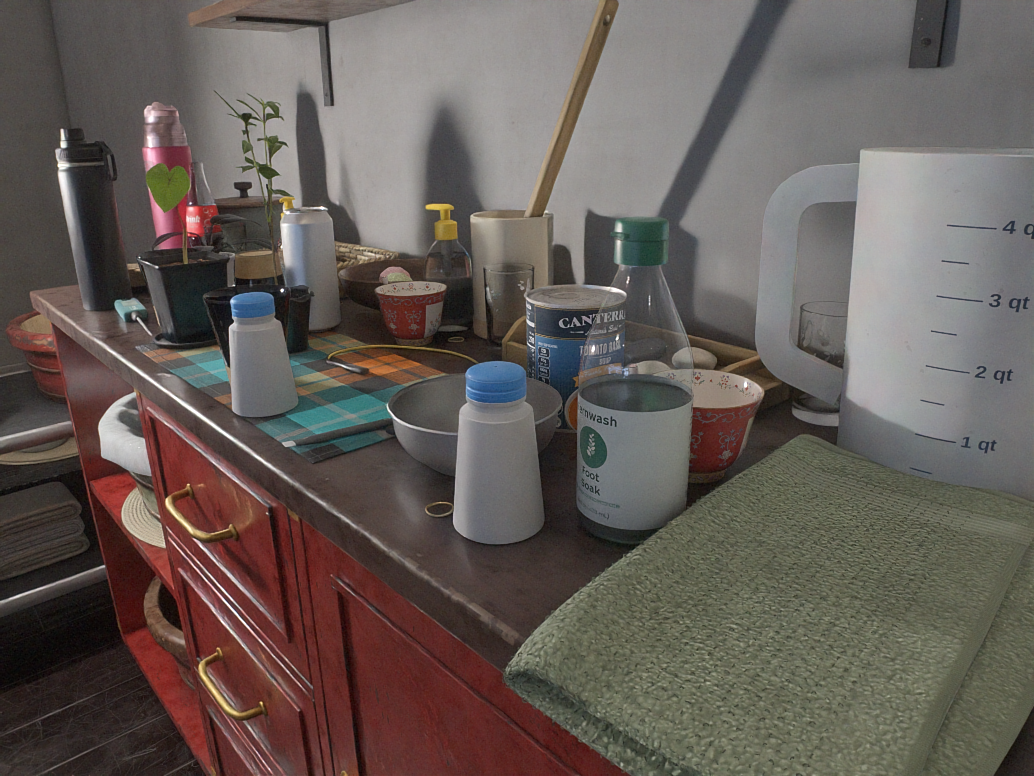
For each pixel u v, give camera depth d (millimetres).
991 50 591
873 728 293
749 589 388
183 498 852
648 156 868
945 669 323
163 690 1368
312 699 711
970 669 330
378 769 624
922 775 276
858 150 689
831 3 675
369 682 593
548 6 927
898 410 496
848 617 364
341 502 530
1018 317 437
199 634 997
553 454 603
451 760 516
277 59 1477
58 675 1538
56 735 1379
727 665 333
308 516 555
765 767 278
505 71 1010
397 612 525
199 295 907
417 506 523
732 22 752
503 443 456
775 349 586
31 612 1747
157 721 1415
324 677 668
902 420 495
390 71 1204
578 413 471
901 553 417
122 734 1383
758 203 778
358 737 641
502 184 1067
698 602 379
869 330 507
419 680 524
